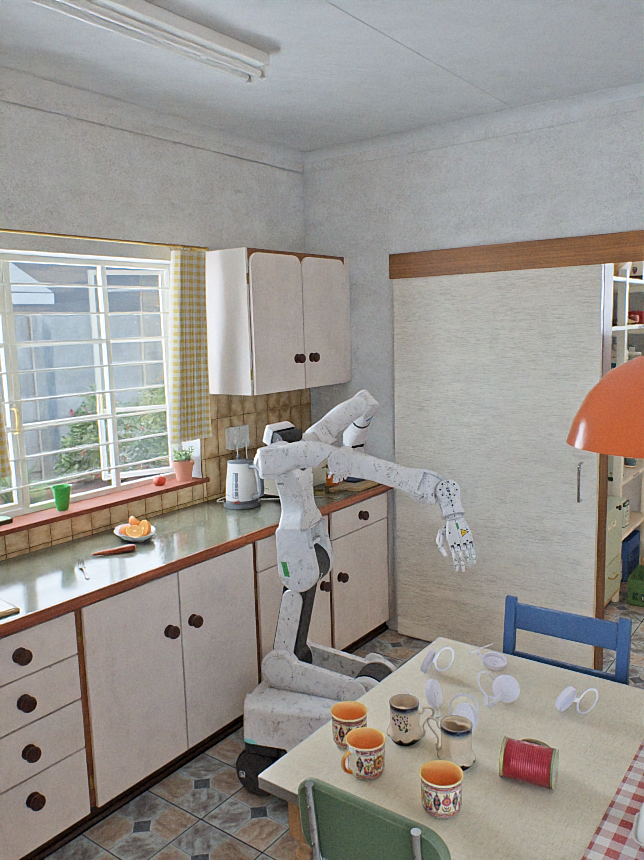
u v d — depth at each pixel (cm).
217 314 356.2
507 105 328.2
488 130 350.0
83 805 253.4
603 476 345.8
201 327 348.5
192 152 351.2
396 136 374.3
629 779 161.5
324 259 387.3
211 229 364.5
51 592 247.0
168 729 283.5
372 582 399.3
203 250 361.0
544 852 140.5
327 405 431.1
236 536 306.9
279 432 273.4
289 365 369.1
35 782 237.5
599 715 188.3
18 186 281.0
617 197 320.5
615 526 432.9
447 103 323.1
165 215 340.2
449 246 371.2
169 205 341.8
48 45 244.8
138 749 271.9
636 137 312.8
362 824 144.4
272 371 358.7
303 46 252.3
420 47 256.3
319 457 245.0
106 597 257.4
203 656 296.7
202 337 351.7
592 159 324.6
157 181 335.2
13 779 231.0
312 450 245.7
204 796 277.6
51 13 220.4
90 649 251.7
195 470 371.7
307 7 221.4
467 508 379.1
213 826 260.7
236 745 310.8
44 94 284.1
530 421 352.6
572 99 320.3
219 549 296.0
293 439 275.8
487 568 376.8
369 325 406.2
